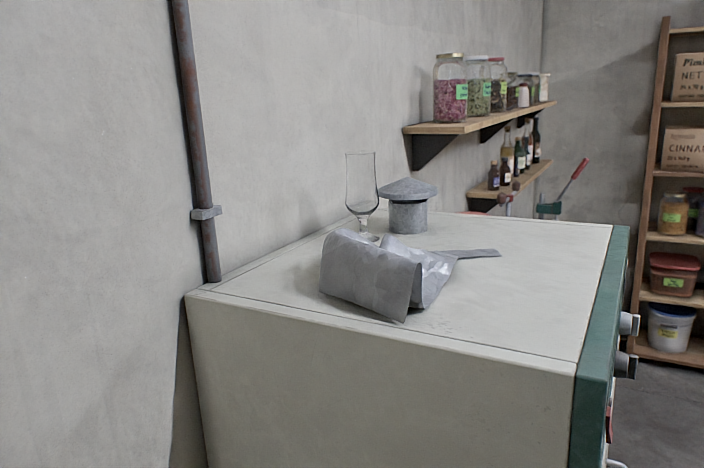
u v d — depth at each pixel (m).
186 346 0.914
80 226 0.719
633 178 3.440
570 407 0.602
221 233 0.965
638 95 3.304
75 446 0.743
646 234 3.169
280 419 0.848
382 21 1.449
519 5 2.848
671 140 2.994
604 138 3.462
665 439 2.684
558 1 3.386
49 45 0.659
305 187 1.193
